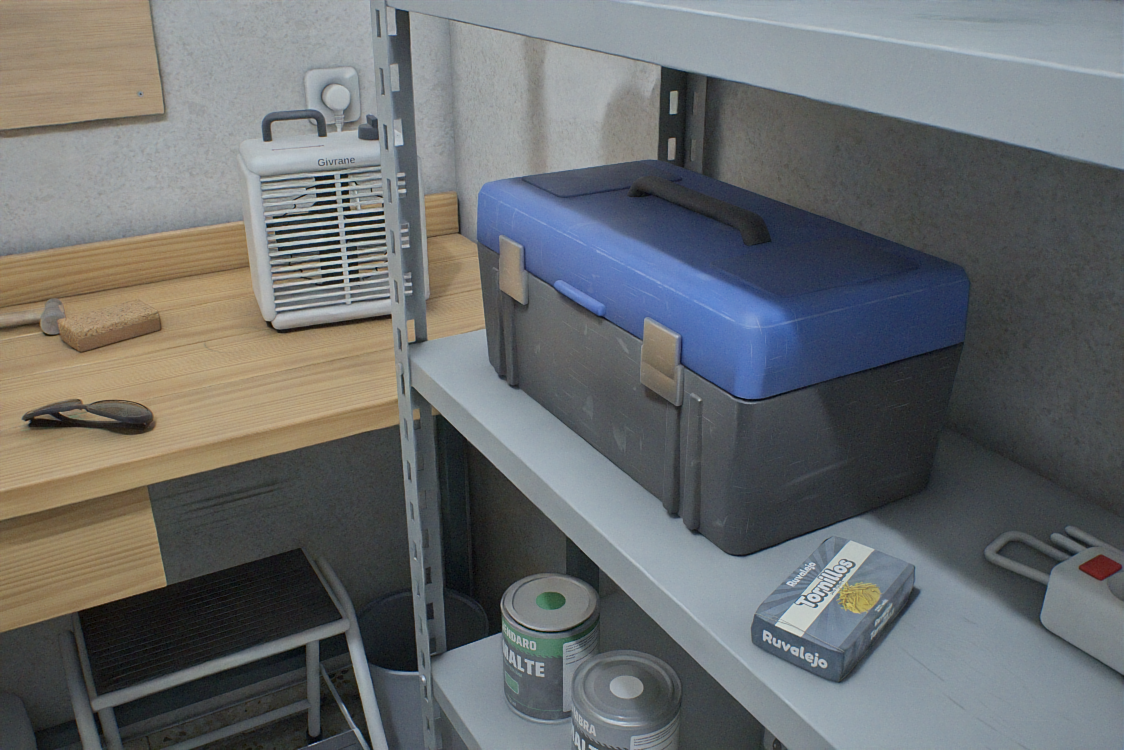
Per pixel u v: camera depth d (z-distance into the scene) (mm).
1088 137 352
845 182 954
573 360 840
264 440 1103
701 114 1094
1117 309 741
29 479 1001
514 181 931
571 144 1376
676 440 724
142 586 1115
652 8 555
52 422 1103
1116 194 723
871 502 757
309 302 1358
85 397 1167
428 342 1055
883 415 721
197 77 1472
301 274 1311
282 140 1320
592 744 973
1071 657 613
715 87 1089
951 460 832
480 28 1537
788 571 695
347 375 1221
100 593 1093
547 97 1405
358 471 1848
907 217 897
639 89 1212
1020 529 739
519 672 1101
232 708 1884
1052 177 765
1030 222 790
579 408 853
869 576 649
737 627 641
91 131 1429
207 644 1427
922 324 705
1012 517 754
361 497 1871
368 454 1846
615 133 1276
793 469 696
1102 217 737
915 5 555
